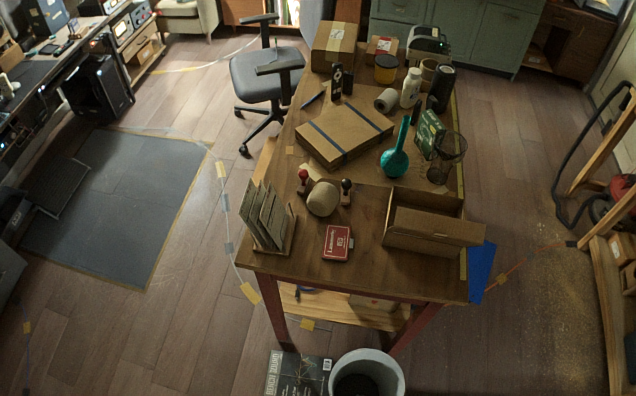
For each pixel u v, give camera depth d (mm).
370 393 1460
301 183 1032
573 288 1737
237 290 1751
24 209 1954
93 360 1487
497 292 1744
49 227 1925
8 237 1829
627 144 2214
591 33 2405
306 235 961
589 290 1724
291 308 1412
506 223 1999
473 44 2660
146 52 2768
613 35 2369
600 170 2272
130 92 2525
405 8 2565
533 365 1503
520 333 1606
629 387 1220
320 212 967
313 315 1396
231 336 1611
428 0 2467
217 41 3123
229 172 2198
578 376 1444
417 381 1491
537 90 2807
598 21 2307
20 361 1430
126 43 2408
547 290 1738
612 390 1279
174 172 2194
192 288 1747
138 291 1721
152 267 1807
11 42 1668
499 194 2126
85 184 2129
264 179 1071
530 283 1767
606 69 2560
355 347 1592
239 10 2932
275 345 1592
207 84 2727
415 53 1361
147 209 2026
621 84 1507
